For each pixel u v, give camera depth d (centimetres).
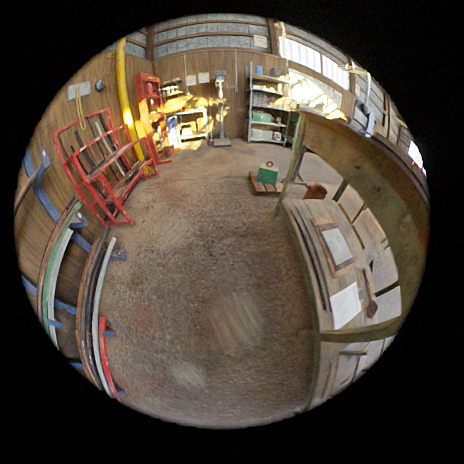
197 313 63.4
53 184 32.9
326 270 54.4
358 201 125.9
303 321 53.7
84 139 56.3
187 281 76.8
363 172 21.3
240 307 65.5
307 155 220.5
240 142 247.8
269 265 82.0
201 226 105.3
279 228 101.4
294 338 47.3
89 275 59.3
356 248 59.1
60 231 33.1
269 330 54.1
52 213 33.3
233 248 91.9
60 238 33.3
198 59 105.2
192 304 67.1
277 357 40.6
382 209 15.6
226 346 49.5
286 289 70.0
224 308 65.5
